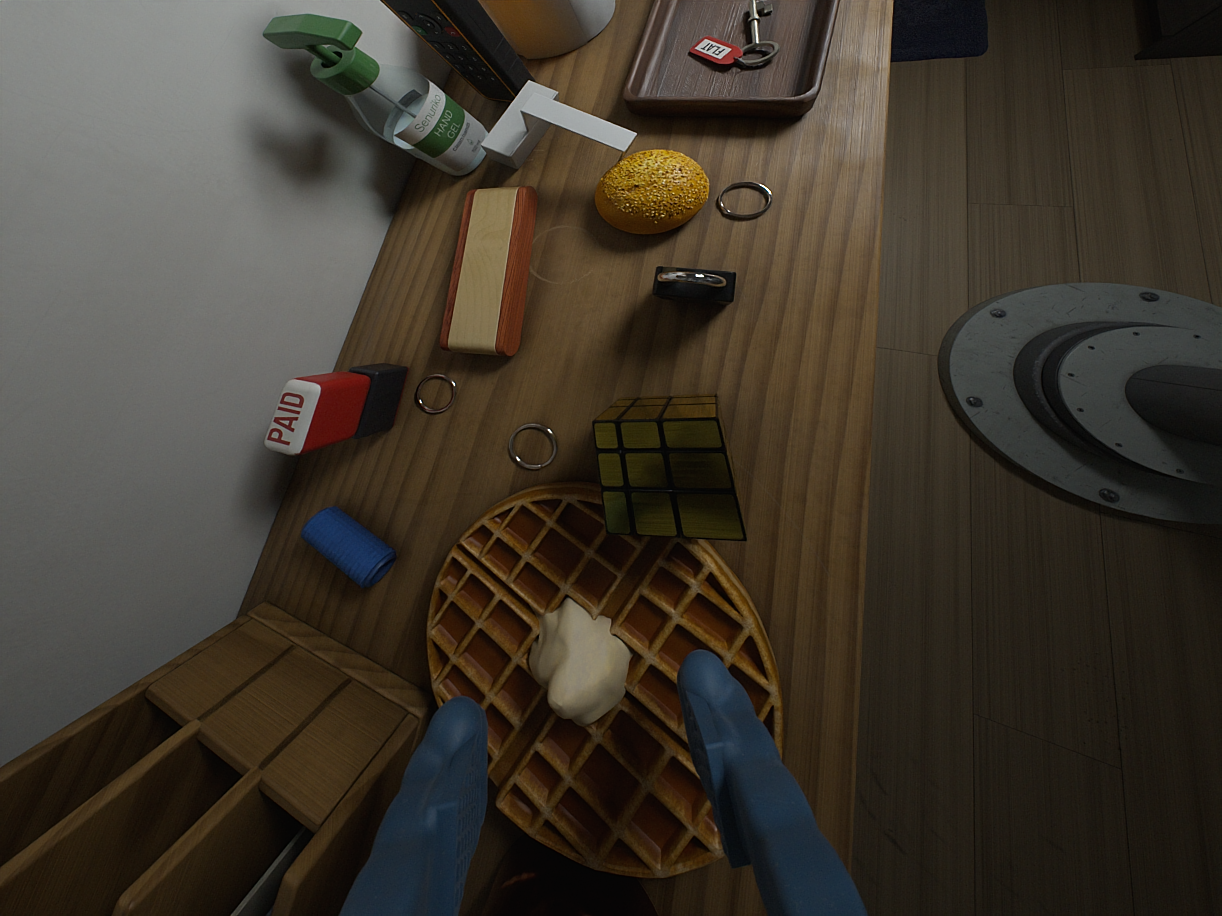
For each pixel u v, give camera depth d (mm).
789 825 90
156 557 213
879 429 823
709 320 225
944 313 853
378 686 206
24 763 158
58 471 175
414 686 209
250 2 216
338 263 289
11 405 161
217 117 210
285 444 201
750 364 212
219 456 234
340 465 264
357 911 84
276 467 268
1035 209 865
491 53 257
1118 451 619
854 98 242
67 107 163
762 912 151
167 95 191
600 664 168
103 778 181
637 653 178
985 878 611
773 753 109
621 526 157
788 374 205
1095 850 590
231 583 251
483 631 198
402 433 259
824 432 193
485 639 197
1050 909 586
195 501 226
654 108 265
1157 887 566
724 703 129
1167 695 615
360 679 209
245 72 219
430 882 95
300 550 254
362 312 300
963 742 659
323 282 280
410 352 277
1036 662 664
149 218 191
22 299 160
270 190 239
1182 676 617
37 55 154
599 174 278
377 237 318
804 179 235
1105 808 599
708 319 226
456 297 254
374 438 263
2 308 155
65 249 168
